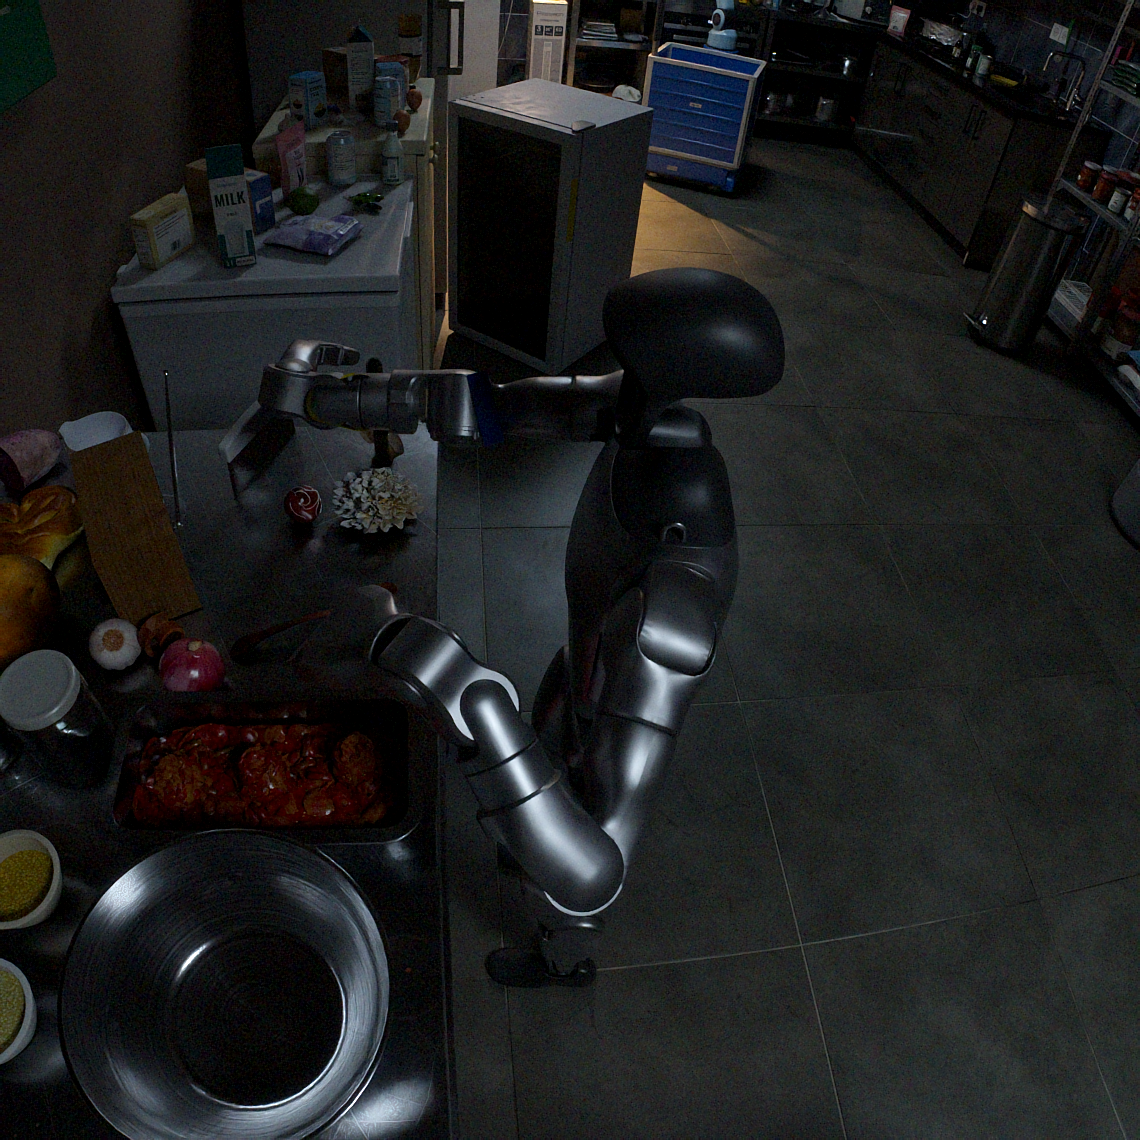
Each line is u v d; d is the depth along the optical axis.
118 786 0.670
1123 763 1.852
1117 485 2.683
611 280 2.722
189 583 0.842
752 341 0.542
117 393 1.573
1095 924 1.550
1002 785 1.792
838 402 2.817
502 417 0.801
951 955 1.502
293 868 0.623
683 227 3.735
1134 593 2.294
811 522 2.363
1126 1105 1.280
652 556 0.638
